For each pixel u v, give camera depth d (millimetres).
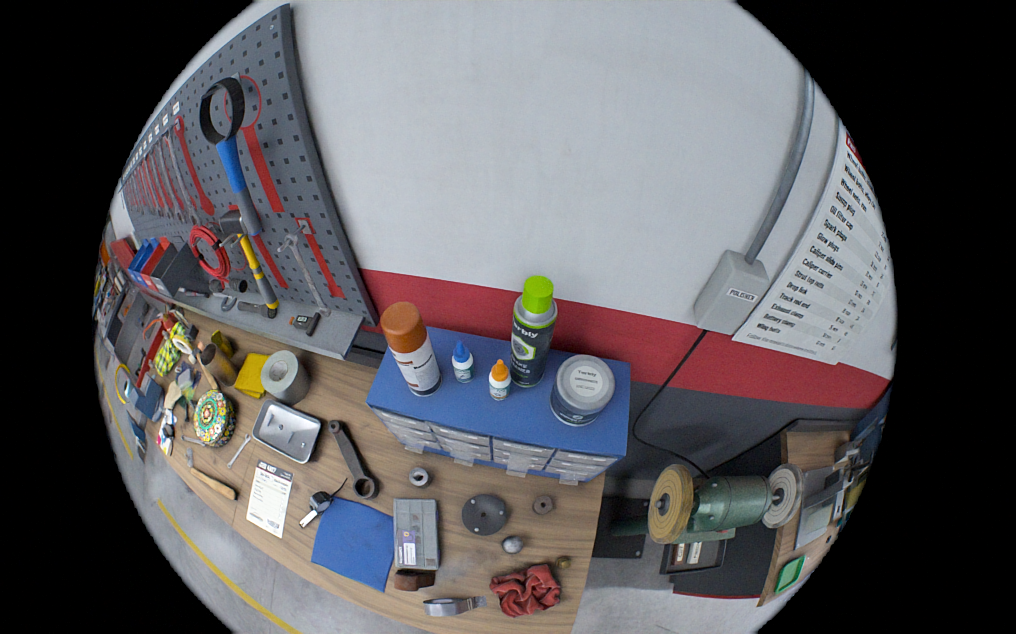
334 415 868
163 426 704
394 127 378
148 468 1275
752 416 785
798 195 279
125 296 1366
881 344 344
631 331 611
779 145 242
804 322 427
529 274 556
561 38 246
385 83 323
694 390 732
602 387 523
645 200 390
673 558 675
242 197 382
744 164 291
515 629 538
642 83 265
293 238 477
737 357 590
